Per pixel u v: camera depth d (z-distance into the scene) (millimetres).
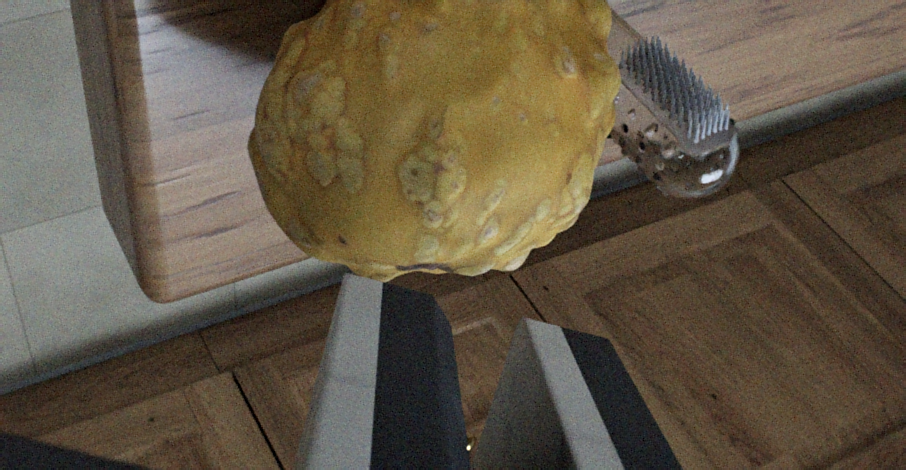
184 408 1564
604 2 212
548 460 70
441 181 182
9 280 1509
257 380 1608
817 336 1758
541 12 196
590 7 209
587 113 198
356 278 89
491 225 191
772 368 1706
